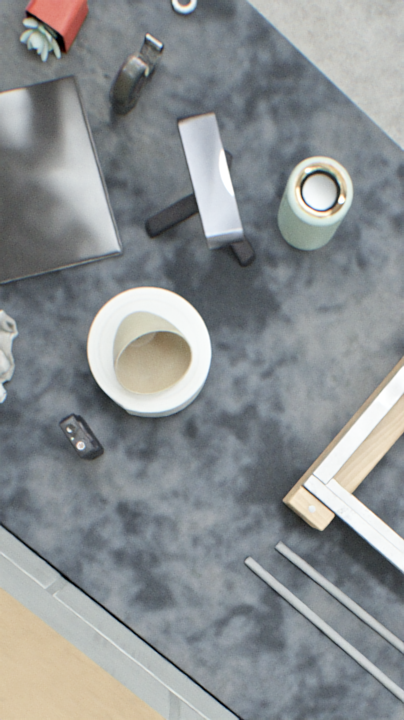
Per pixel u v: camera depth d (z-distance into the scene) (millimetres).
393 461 1435
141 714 949
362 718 1484
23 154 1327
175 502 1417
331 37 2160
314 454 1424
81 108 1326
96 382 1385
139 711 953
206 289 1381
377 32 2166
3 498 1396
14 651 813
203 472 1414
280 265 1385
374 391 1411
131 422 1397
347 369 1412
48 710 742
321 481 1338
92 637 1211
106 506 1409
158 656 1437
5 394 1348
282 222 1328
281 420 1414
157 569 1428
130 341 1198
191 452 1409
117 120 1341
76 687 859
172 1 1318
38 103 1320
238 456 1416
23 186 1333
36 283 1360
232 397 1404
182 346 1264
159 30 1330
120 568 1423
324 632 1452
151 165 1352
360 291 1399
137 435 1400
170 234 1367
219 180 1199
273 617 1451
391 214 1388
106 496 1407
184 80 1341
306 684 1469
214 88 1346
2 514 1399
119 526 1415
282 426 1415
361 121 1368
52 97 1321
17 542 1397
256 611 1448
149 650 1426
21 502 1399
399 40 2172
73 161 1334
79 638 1152
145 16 1326
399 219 1390
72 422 1280
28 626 922
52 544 1410
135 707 955
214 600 1441
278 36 1344
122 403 1290
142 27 1328
